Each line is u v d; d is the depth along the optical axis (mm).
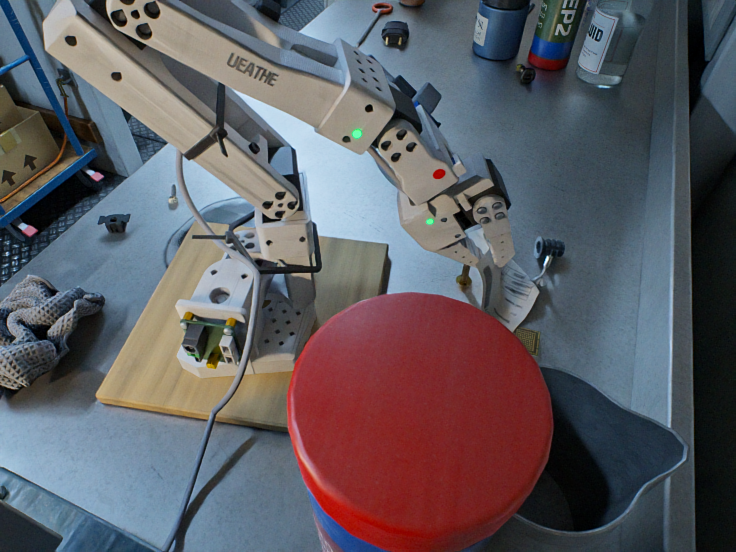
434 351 109
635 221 483
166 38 211
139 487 318
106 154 1906
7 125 1579
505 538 215
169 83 230
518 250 457
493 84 656
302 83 238
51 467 326
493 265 390
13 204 1607
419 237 341
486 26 673
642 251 457
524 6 652
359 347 110
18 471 325
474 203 325
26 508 298
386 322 115
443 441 96
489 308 401
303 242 311
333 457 94
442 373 106
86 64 214
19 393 361
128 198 503
